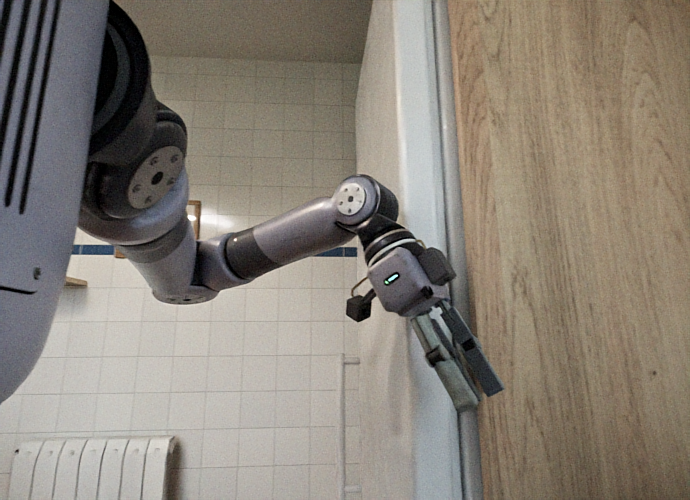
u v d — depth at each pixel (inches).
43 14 5.54
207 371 67.49
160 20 70.61
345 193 17.99
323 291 71.75
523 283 19.22
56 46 5.94
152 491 58.54
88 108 7.53
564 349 18.67
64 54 6.19
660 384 18.63
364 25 72.01
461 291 19.93
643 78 22.25
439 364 14.20
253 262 20.96
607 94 21.86
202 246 22.63
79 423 64.45
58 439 61.09
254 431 66.00
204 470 64.25
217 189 74.45
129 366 66.81
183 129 12.61
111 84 9.14
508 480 17.27
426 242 20.35
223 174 75.16
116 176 10.56
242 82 79.54
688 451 18.07
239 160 75.97
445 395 18.86
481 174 20.30
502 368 18.28
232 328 69.28
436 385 18.87
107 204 11.04
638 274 19.73
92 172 10.17
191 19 70.42
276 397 67.37
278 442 65.90
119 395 65.75
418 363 19.03
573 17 22.81
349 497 64.88
